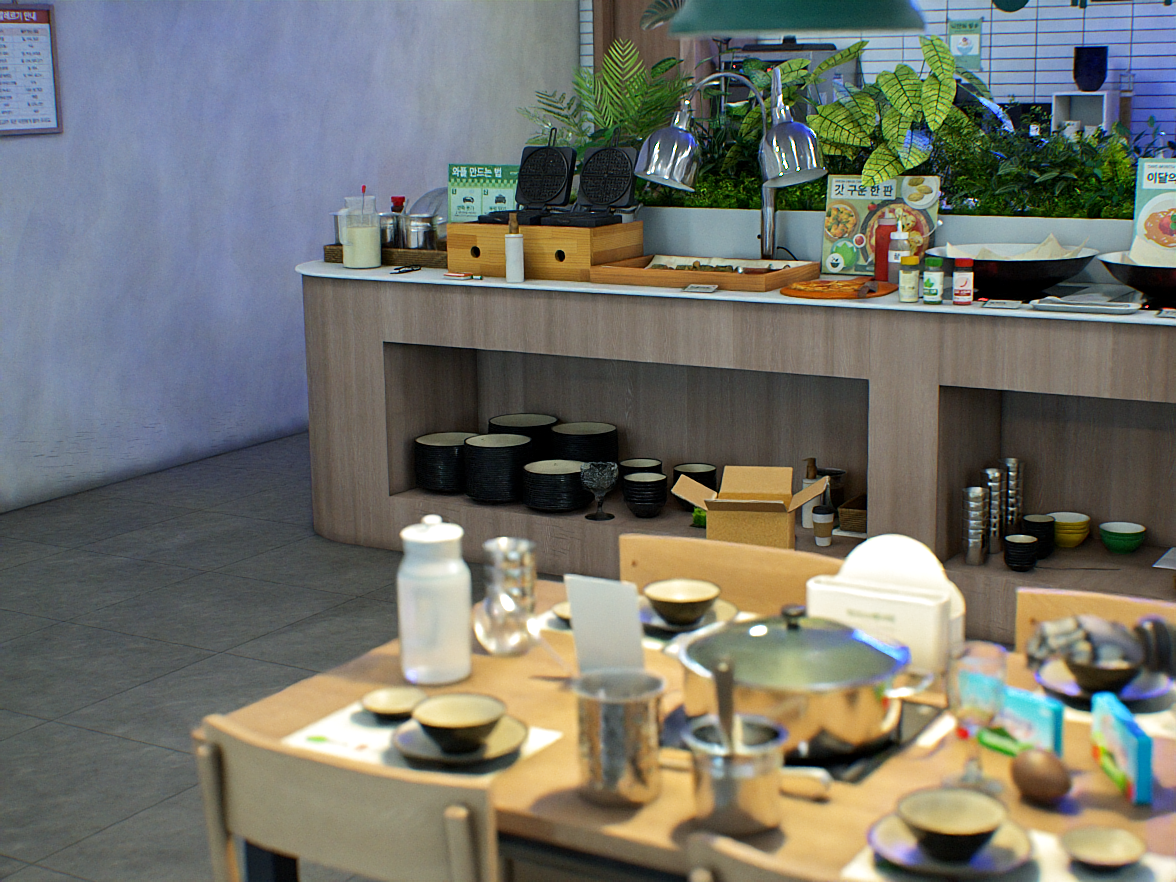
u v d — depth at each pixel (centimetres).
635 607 239.6
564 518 563.8
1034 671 205.0
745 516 467.7
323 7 786.5
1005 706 217.6
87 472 694.7
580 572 562.8
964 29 854.7
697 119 592.5
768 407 577.2
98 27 679.6
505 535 575.2
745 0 201.6
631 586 238.5
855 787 209.5
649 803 206.0
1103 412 521.7
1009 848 189.7
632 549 295.6
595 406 610.9
